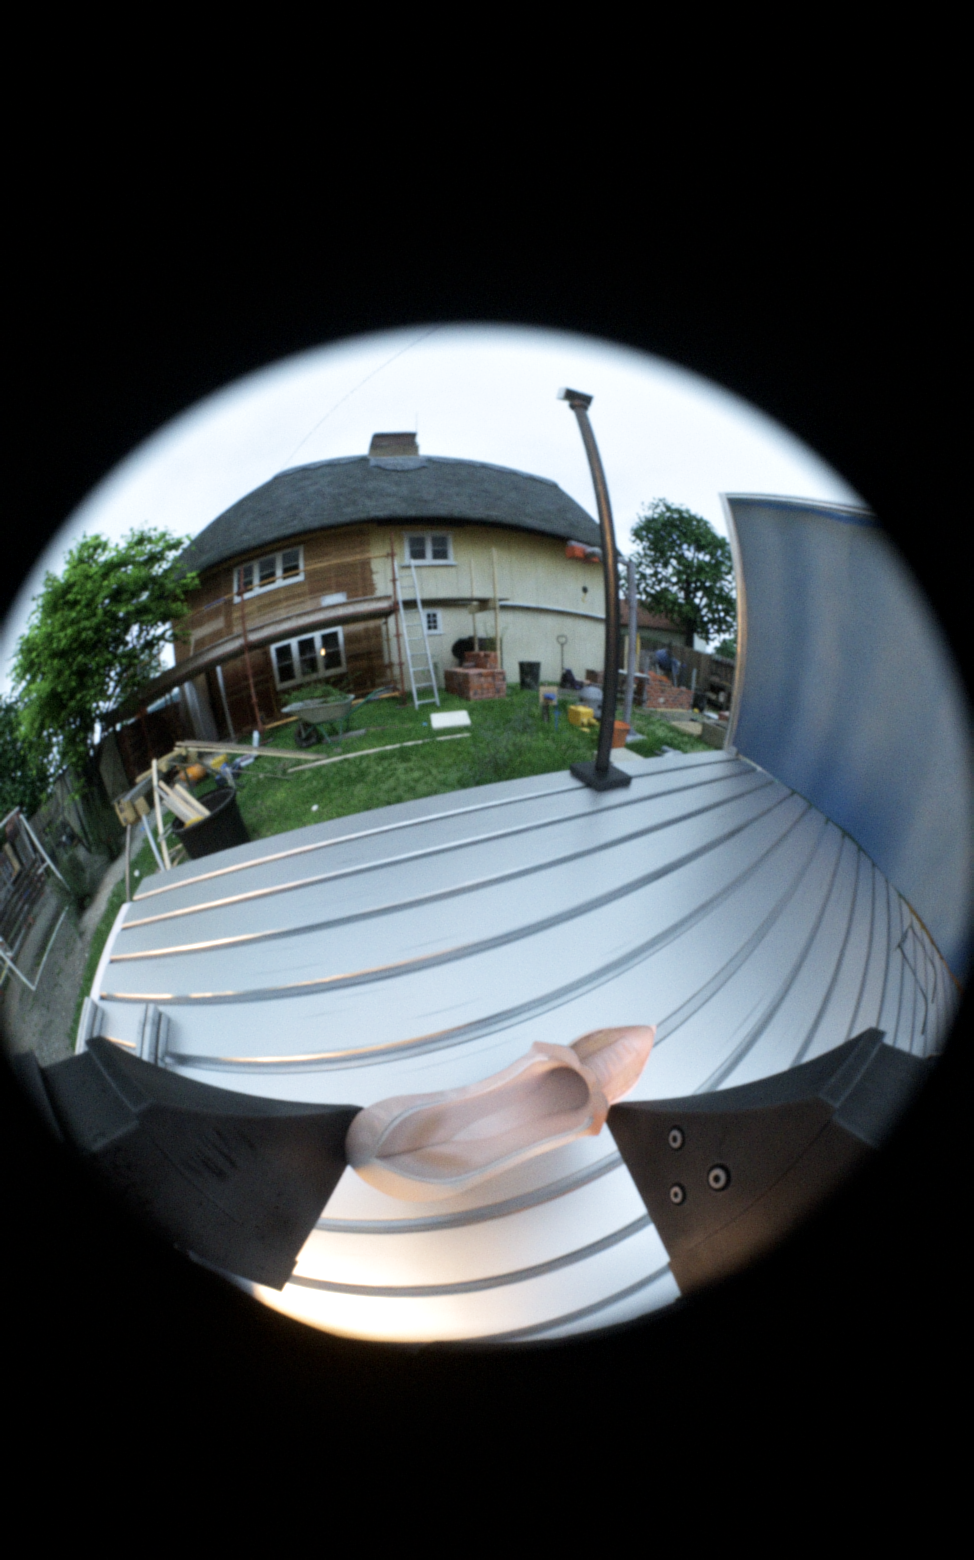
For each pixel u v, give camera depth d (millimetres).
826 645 154
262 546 2691
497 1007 150
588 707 3491
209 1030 115
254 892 226
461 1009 150
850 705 158
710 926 173
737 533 176
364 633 4944
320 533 3126
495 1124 82
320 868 251
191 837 1221
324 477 2446
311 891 228
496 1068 121
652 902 201
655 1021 128
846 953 96
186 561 1823
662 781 364
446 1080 116
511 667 6461
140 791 1092
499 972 169
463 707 4099
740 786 360
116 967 120
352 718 4480
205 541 1861
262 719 4814
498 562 4817
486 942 192
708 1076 90
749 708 425
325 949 182
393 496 3085
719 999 127
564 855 253
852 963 84
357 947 185
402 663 4273
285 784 2479
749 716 434
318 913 208
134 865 1546
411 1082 115
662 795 344
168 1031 100
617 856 246
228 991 144
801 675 249
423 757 2654
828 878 174
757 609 274
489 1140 74
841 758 219
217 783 2710
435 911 210
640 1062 104
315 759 2981
